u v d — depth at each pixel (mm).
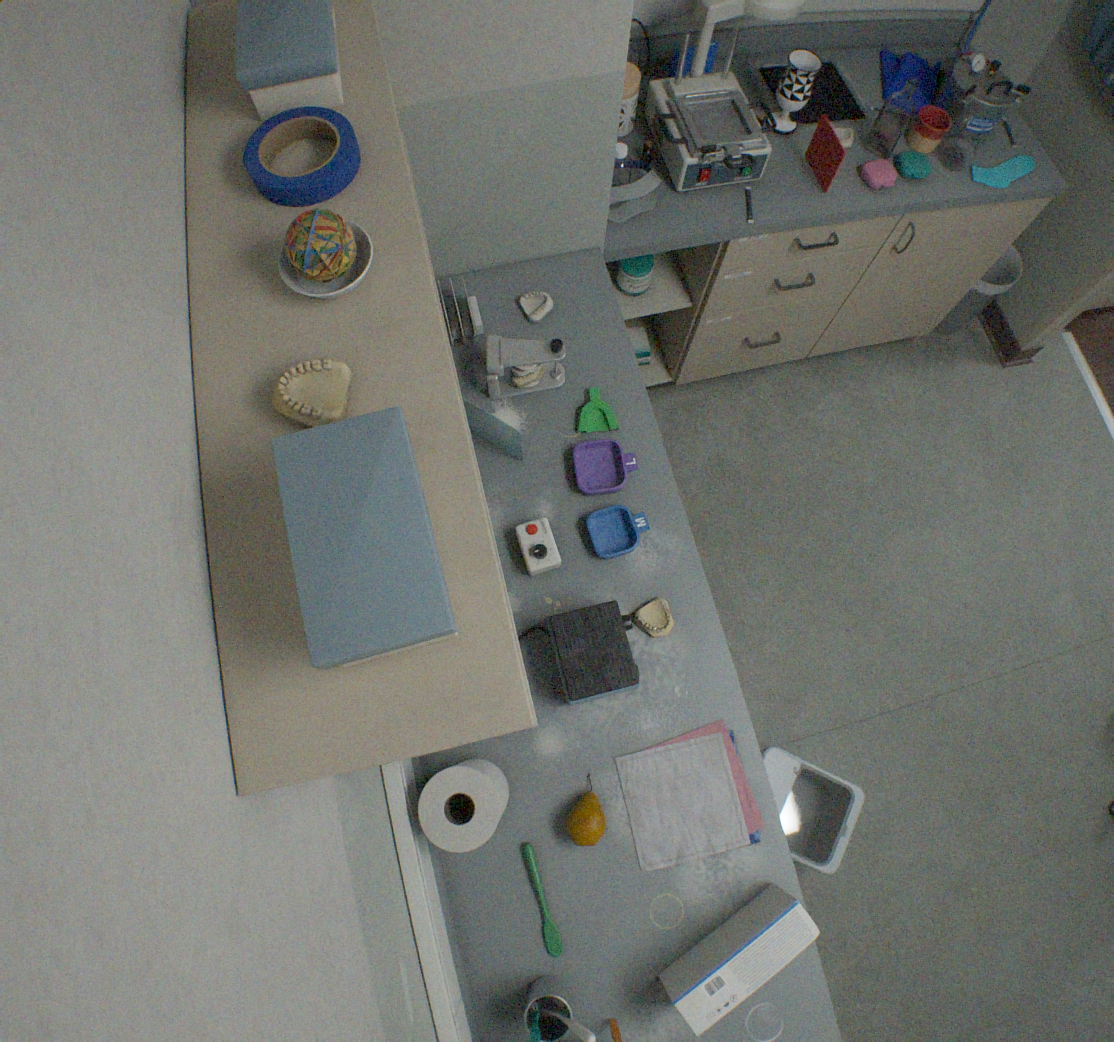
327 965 548
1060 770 1967
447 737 488
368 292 595
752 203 1497
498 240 1316
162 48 617
